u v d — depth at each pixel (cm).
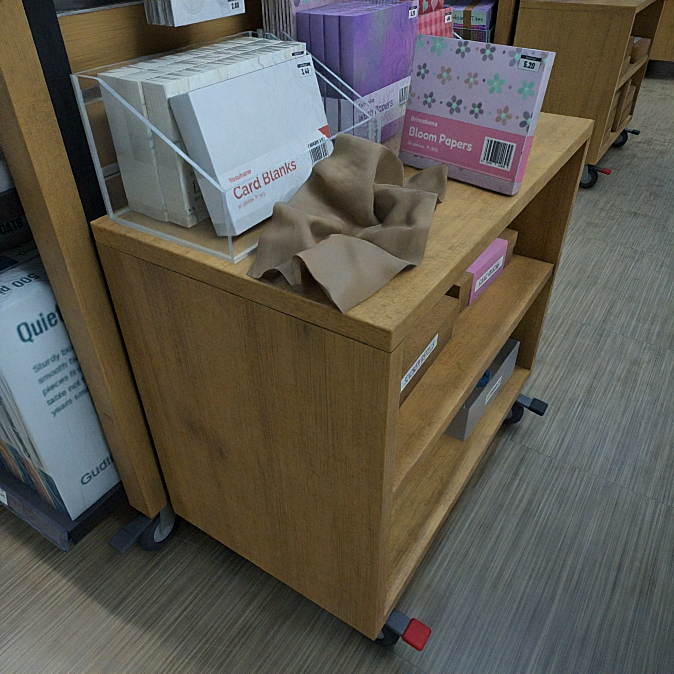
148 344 63.0
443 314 71.4
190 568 88.4
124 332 64.6
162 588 85.9
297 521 64.7
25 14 47.1
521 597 83.9
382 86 69.0
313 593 72.1
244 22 69.0
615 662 76.6
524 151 57.6
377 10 63.0
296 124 56.5
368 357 44.5
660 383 120.5
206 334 55.5
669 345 130.7
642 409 114.5
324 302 44.7
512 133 57.6
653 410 114.2
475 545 90.8
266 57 55.9
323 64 64.2
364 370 45.5
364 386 46.5
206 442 67.3
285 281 47.3
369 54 64.4
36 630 81.2
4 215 55.6
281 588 85.6
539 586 85.2
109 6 54.0
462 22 189.9
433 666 76.5
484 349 75.3
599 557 88.9
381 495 53.0
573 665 76.4
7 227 69.0
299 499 61.9
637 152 230.4
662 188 201.5
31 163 51.6
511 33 189.9
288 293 46.0
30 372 64.6
